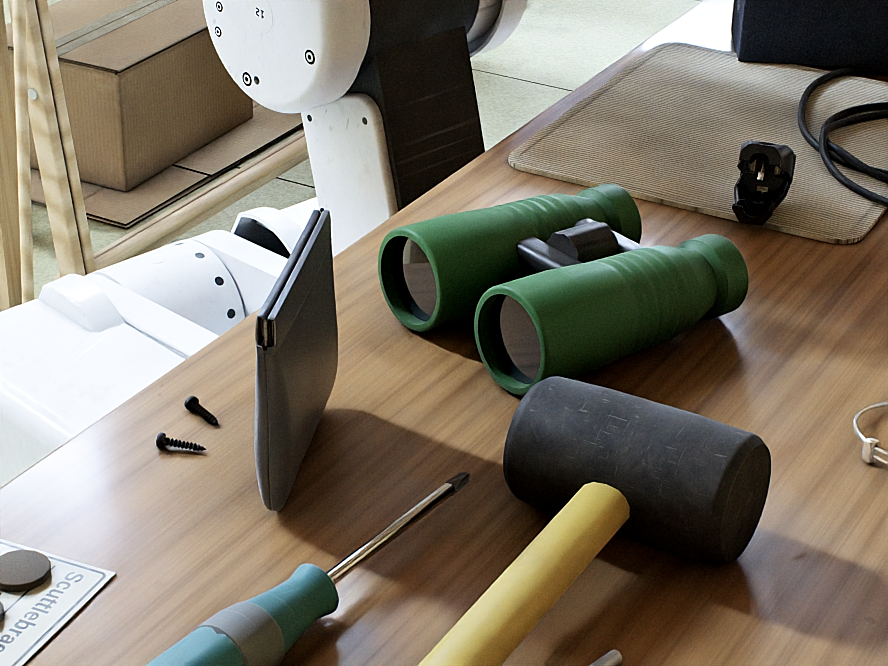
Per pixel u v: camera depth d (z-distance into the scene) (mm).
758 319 943
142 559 749
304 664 692
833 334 931
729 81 1238
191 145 2950
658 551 761
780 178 1046
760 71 1256
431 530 771
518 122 3135
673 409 753
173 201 2817
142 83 2787
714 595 735
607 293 865
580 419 750
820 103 1206
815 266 999
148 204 2791
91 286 1693
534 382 851
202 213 2554
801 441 839
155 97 2826
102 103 2765
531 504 790
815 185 1088
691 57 1278
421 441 833
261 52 1382
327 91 1356
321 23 1319
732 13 1323
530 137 1152
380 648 701
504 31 1466
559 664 695
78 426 1521
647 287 880
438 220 914
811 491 803
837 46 1261
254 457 818
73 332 1663
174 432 835
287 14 1343
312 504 786
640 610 725
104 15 2942
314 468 811
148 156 2848
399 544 761
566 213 948
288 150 2715
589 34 3540
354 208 1450
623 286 872
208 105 2967
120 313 1697
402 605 725
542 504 768
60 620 710
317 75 1343
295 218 1887
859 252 1015
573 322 848
